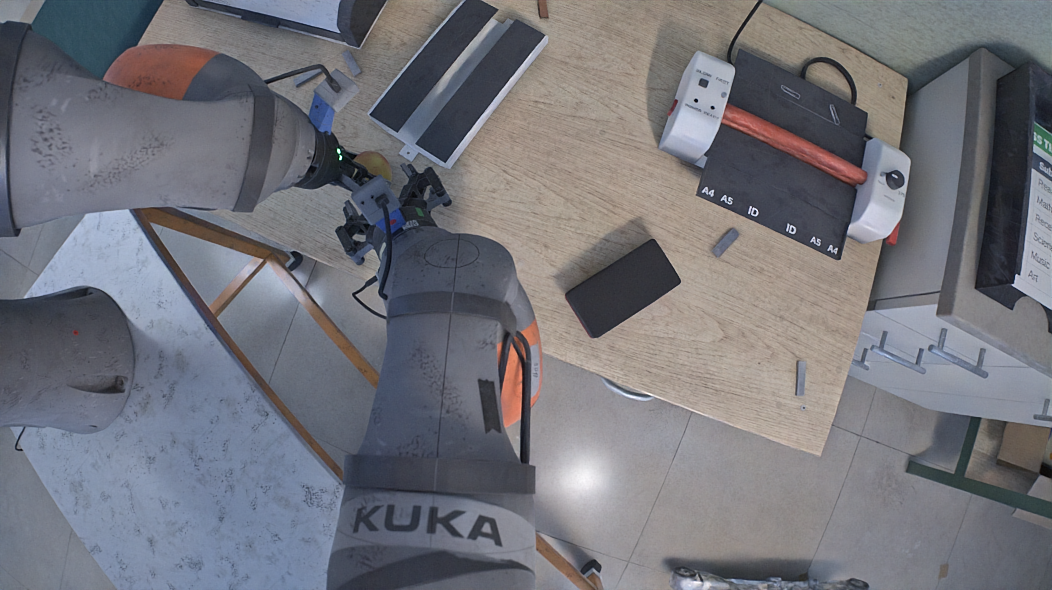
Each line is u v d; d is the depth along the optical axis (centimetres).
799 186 64.3
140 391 64.1
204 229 93.6
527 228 68.7
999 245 49.8
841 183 64.4
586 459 137.8
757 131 63.7
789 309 67.3
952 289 53.2
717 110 61.0
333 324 122.9
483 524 27.1
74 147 23.3
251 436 63.4
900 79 71.6
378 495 27.8
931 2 57.1
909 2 59.4
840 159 62.5
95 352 58.3
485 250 39.7
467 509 27.3
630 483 137.0
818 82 71.3
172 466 62.9
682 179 69.4
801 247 68.3
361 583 24.0
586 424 138.9
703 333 67.1
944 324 61.1
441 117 66.3
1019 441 101.3
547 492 136.8
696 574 124.4
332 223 69.0
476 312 34.6
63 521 134.5
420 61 67.3
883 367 103.3
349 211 60.9
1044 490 97.3
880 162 60.4
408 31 72.3
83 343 56.7
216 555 61.4
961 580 130.8
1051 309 51.5
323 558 61.6
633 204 69.1
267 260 123.7
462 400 31.3
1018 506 90.8
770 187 64.3
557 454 138.1
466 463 28.5
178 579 60.9
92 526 61.6
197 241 145.3
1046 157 54.0
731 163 64.7
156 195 29.5
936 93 67.2
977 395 88.7
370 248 57.3
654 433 138.5
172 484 62.6
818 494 135.7
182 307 65.5
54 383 51.7
